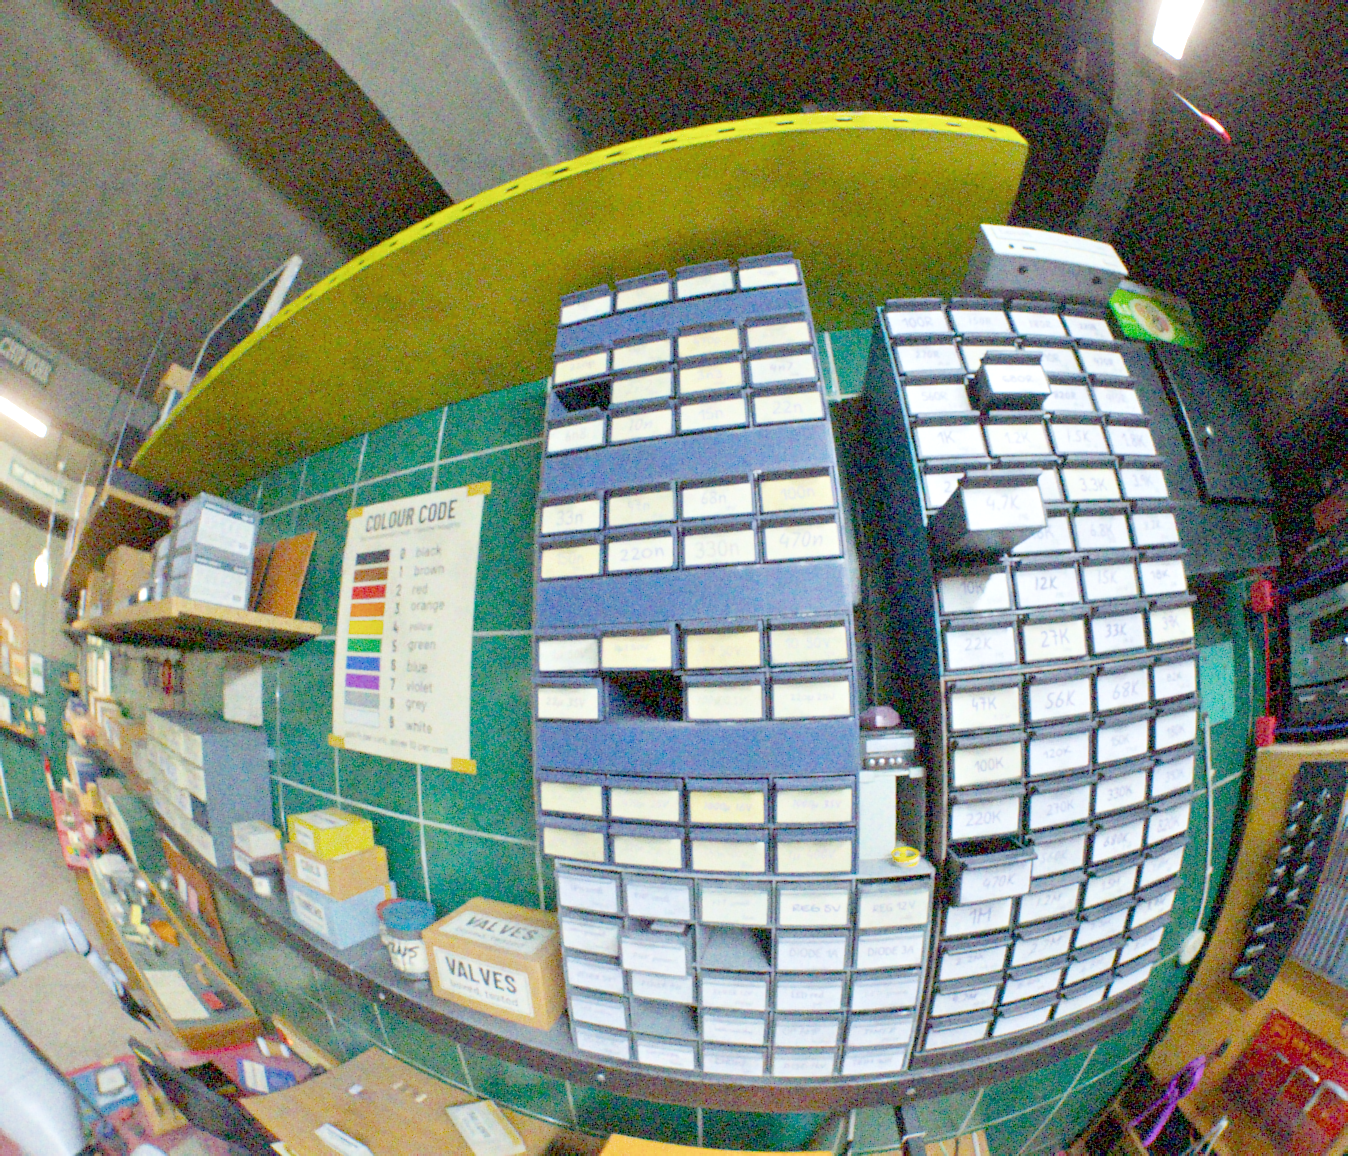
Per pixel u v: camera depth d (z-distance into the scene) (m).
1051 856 0.272
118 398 0.936
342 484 0.735
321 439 0.735
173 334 0.885
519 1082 0.467
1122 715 0.276
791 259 0.412
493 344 0.567
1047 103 0.448
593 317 0.458
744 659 0.359
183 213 0.461
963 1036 0.252
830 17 0.420
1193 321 0.301
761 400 0.396
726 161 0.327
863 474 0.523
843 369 0.551
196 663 0.811
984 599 0.325
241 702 0.725
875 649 0.487
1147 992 0.277
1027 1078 0.304
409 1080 0.458
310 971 0.587
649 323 0.442
